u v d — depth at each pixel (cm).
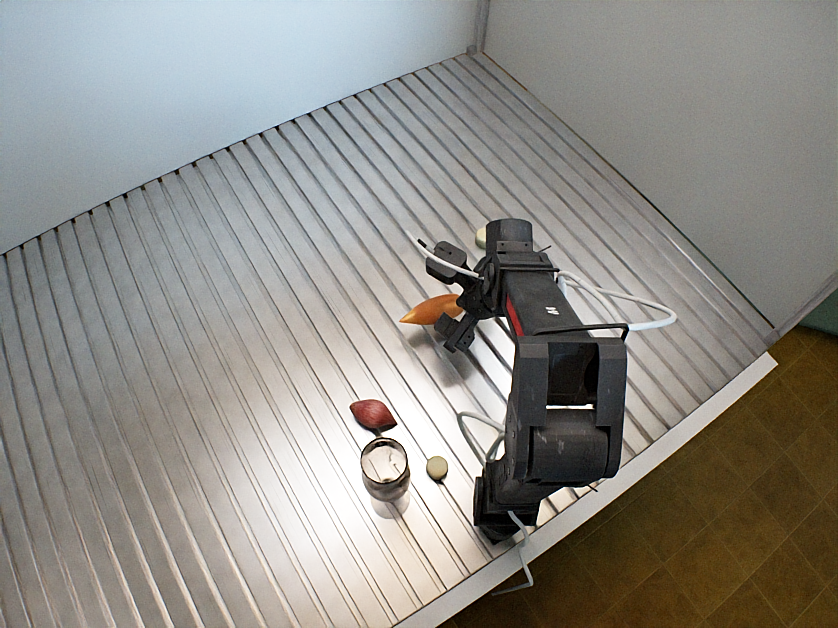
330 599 71.2
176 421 83.4
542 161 111.2
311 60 108.0
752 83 74.4
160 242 100.5
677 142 93.0
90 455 80.3
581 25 98.5
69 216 102.9
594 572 151.3
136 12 81.1
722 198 90.1
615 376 41.5
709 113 84.0
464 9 118.5
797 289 84.3
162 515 76.2
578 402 44.4
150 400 85.0
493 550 74.5
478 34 124.5
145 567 73.3
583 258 99.1
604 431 42.3
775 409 175.6
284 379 88.4
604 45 96.3
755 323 92.7
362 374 87.7
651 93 92.6
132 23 82.2
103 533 74.9
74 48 79.6
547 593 148.7
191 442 81.7
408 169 109.6
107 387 87.2
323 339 90.7
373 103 119.6
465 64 127.1
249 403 85.0
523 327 48.5
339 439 82.4
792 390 179.1
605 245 101.8
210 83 99.3
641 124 98.4
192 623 69.0
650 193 105.1
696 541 154.9
